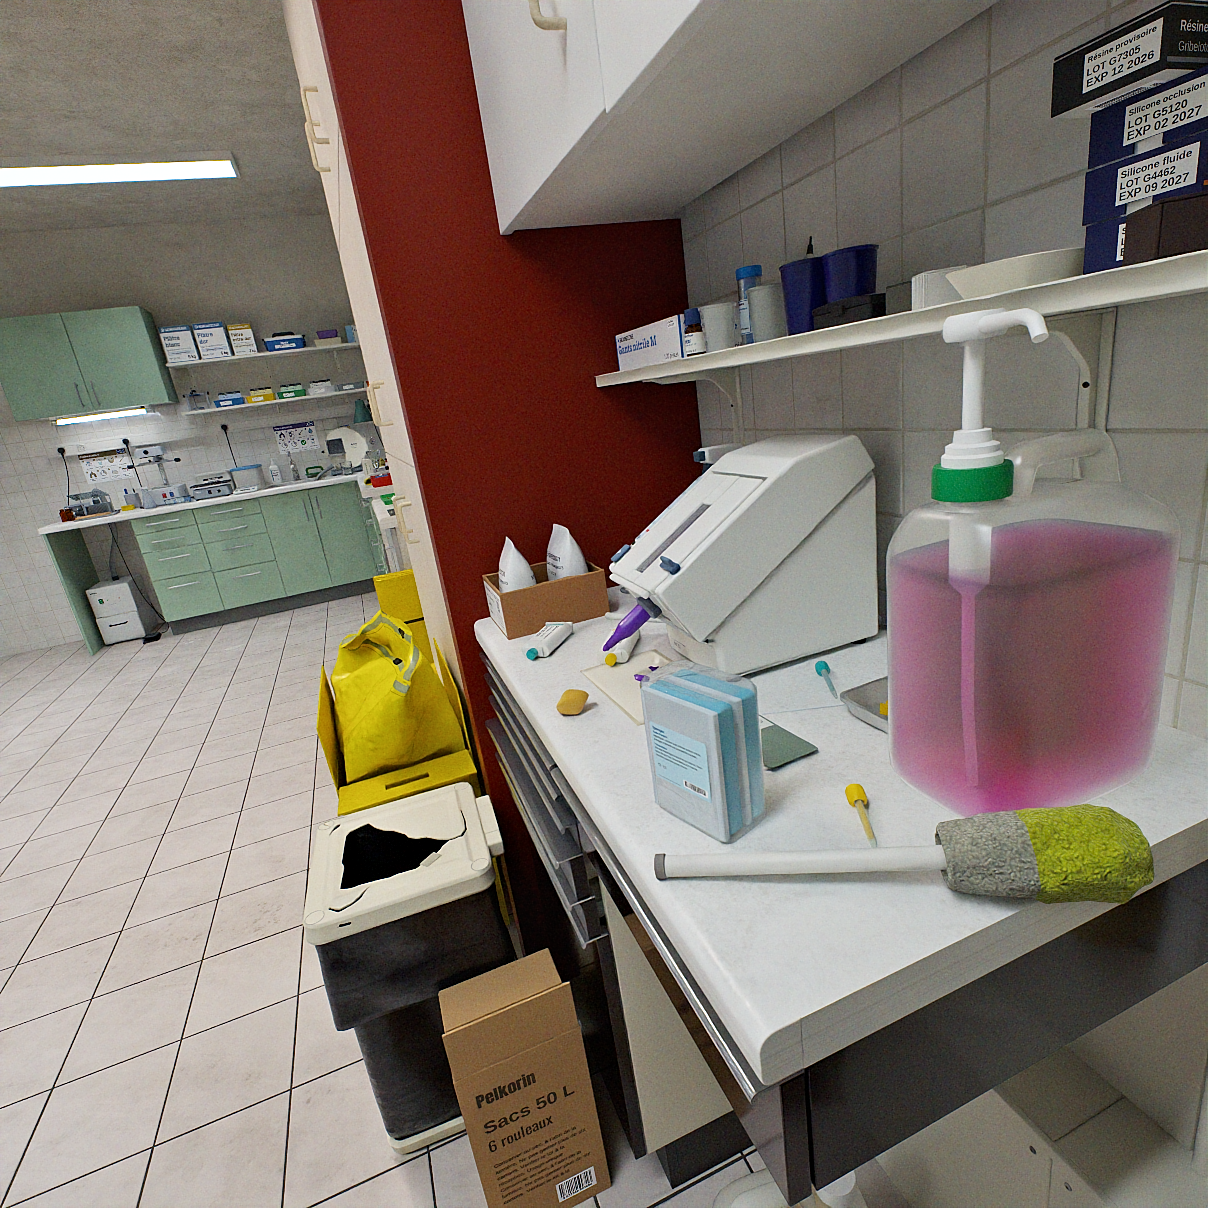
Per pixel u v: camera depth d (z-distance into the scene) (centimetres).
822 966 42.5
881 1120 46.7
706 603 77.6
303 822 225.8
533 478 120.0
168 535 460.3
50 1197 120.8
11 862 228.2
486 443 115.7
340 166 135.0
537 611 110.1
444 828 119.5
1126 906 51.2
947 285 56.6
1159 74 37.3
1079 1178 68.1
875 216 79.0
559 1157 104.1
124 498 496.2
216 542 471.4
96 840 233.6
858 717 69.9
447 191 104.6
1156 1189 66.2
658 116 71.1
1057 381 63.7
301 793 244.2
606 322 118.0
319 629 443.9
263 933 177.7
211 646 442.0
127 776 277.5
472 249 107.8
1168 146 39.4
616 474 125.3
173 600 470.6
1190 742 58.8
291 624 465.6
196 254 477.3
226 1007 156.0
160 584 465.6
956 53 65.5
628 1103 100.3
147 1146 127.2
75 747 314.1
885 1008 41.9
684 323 96.8
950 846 45.1
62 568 448.1
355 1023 107.1
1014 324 39.4
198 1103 134.1
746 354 75.3
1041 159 60.5
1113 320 57.8
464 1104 95.3
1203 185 38.3
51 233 447.6
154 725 326.0
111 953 178.9
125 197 410.0
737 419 115.2
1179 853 49.8
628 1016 96.0
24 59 259.3
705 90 66.4
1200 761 56.2
